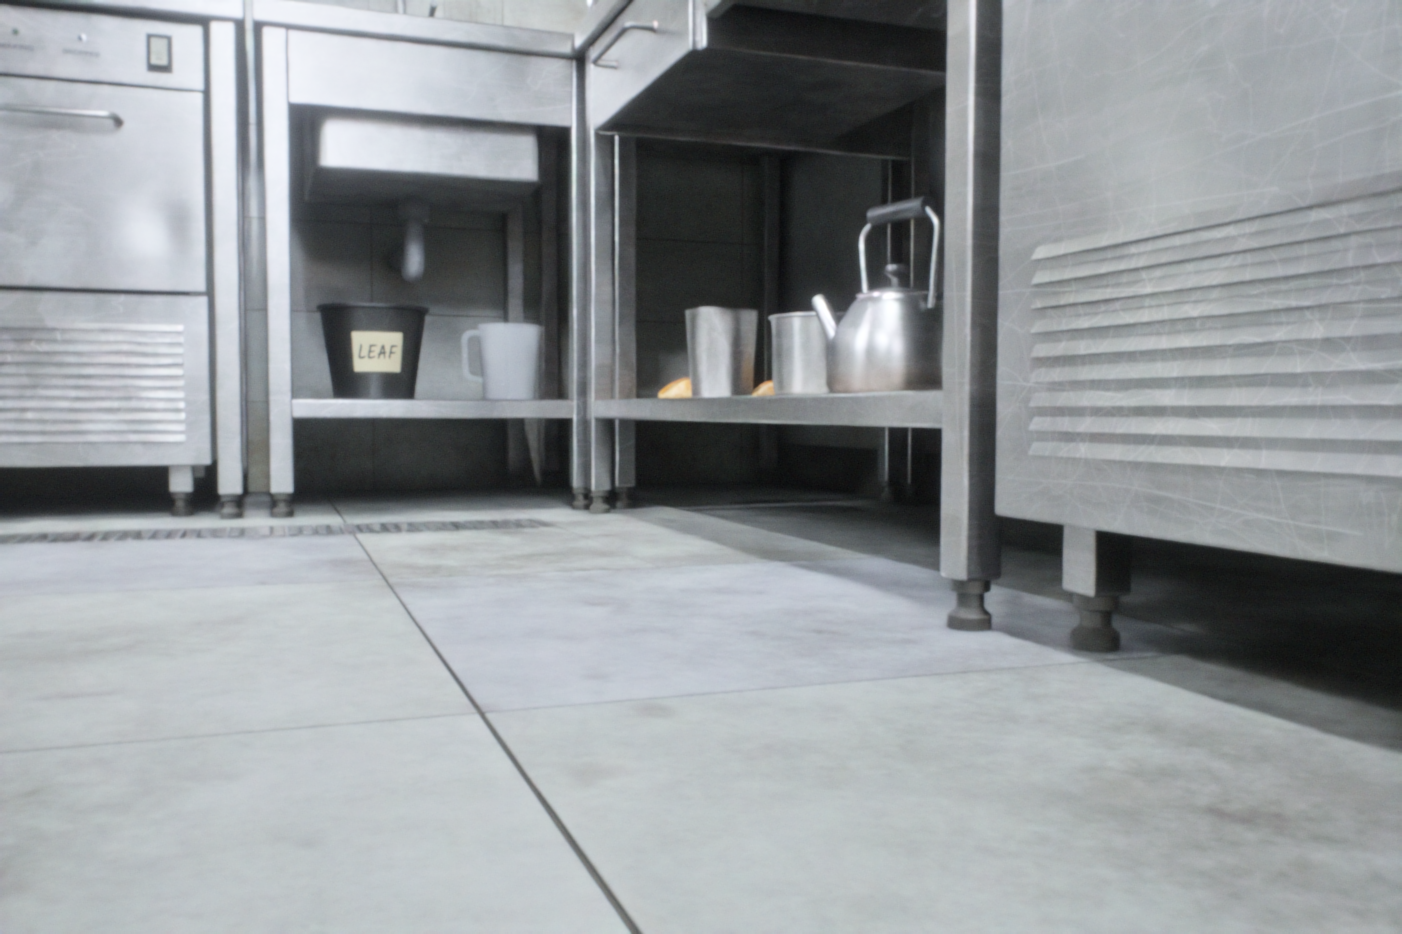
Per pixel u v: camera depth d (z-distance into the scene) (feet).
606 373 6.826
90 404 6.301
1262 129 2.244
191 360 6.464
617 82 6.225
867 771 1.973
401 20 6.576
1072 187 2.766
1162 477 2.502
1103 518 2.679
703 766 1.998
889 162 7.713
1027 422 2.941
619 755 2.060
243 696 2.477
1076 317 2.754
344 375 6.963
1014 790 1.876
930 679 2.652
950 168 3.227
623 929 1.369
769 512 7.018
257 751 2.078
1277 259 2.210
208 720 2.284
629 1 6.001
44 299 6.209
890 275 4.375
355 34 6.541
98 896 1.458
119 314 6.333
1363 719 2.316
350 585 4.049
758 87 5.922
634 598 3.785
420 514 6.816
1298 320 2.168
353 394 6.966
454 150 6.935
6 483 8.052
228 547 5.156
